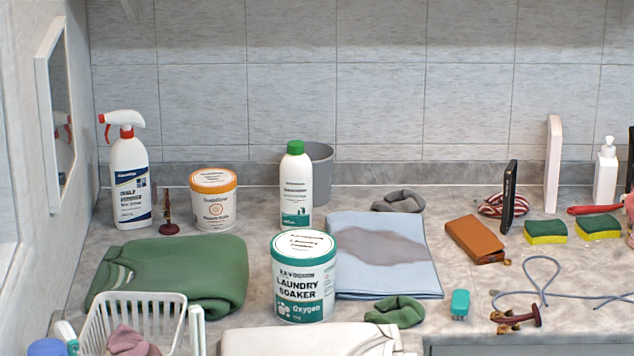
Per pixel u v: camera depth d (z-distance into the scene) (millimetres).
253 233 2863
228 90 2953
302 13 2864
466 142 3034
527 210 2950
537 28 2894
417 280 2666
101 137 3003
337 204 2986
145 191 2842
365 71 2938
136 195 2836
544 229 2829
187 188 3053
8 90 2037
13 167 2097
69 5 2636
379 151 3040
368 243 2765
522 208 2935
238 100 2966
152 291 2574
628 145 3047
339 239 2730
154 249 2725
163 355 2440
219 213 2840
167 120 2986
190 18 2863
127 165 2794
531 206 2986
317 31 2887
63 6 2568
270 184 3062
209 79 2938
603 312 2588
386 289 2631
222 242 2701
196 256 2676
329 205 2981
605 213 2960
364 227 2813
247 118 2989
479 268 2736
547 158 2972
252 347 2394
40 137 2353
